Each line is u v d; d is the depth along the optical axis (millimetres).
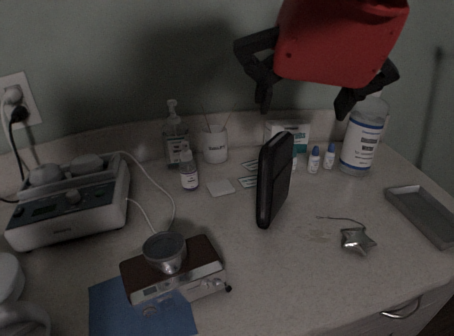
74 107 413
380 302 431
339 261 471
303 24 157
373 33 168
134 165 562
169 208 483
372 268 475
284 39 172
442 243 532
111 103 453
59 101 386
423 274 491
